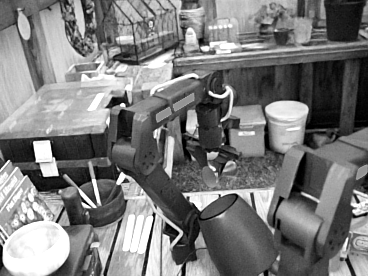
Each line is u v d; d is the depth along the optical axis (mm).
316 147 2869
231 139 2912
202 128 954
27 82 1830
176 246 955
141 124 721
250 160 2944
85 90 1628
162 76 2330
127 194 1296
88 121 1334
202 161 1049
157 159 777
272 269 870
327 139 2827
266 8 2944
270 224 530
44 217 1158
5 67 1647
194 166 2944
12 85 1693
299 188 524
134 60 2534
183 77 854
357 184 513
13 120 1383
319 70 3161
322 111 3310
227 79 3225
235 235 837
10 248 811
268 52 2539
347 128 2811
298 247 519
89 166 1212
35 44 1828
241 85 3243
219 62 2592
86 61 2699
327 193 466
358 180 511
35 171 1302
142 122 721
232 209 848
